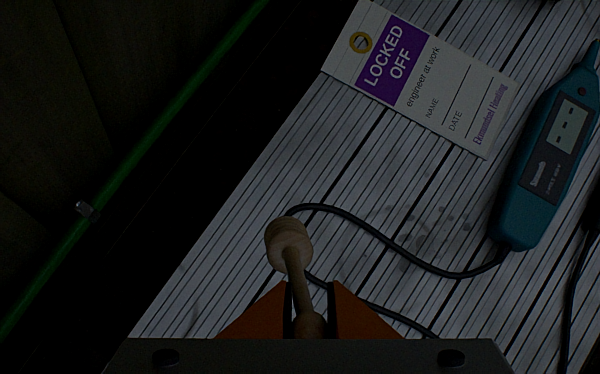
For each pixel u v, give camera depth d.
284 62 1.102
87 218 0.703
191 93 0.754
